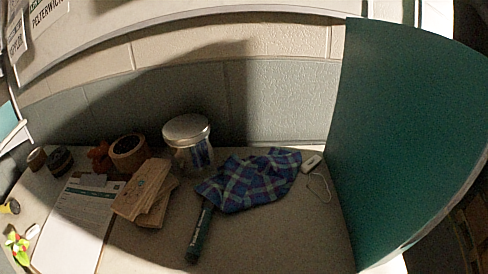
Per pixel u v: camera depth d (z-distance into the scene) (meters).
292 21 0.276
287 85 0.350
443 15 0.167
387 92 0.156
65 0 0.167
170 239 0.246
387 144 0.161
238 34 0.297
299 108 0.379
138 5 0.242
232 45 0.310
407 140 0.126
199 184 0.339
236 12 0.266
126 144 0.413
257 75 0.342
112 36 0.270
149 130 0.432
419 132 0.108
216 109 0.391
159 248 0.231
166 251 0.228
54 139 0.485
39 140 0.502
